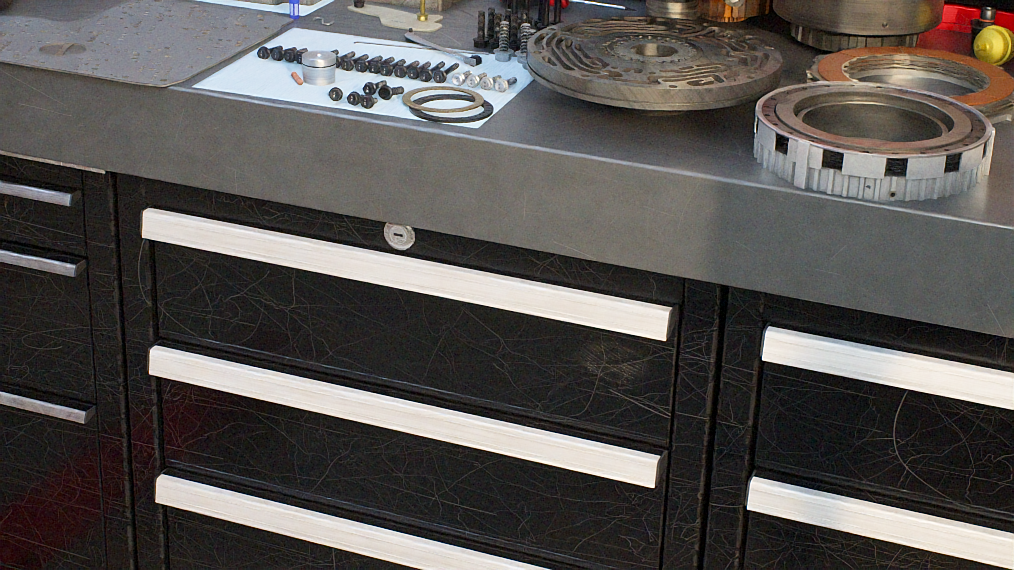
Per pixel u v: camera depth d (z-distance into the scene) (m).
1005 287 1.520
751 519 1.748
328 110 1.710
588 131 1.680
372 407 1.838
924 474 1.662
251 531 1.990
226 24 1.954
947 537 1.650
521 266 1.734
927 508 1.672
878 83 1.708
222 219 1.843
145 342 1.941
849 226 1.552
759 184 1.570
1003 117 1.748
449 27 1.981
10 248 1.960
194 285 1.896
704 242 1.608
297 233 1.816
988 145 1.585
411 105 1.714
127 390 1.988
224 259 1.869
